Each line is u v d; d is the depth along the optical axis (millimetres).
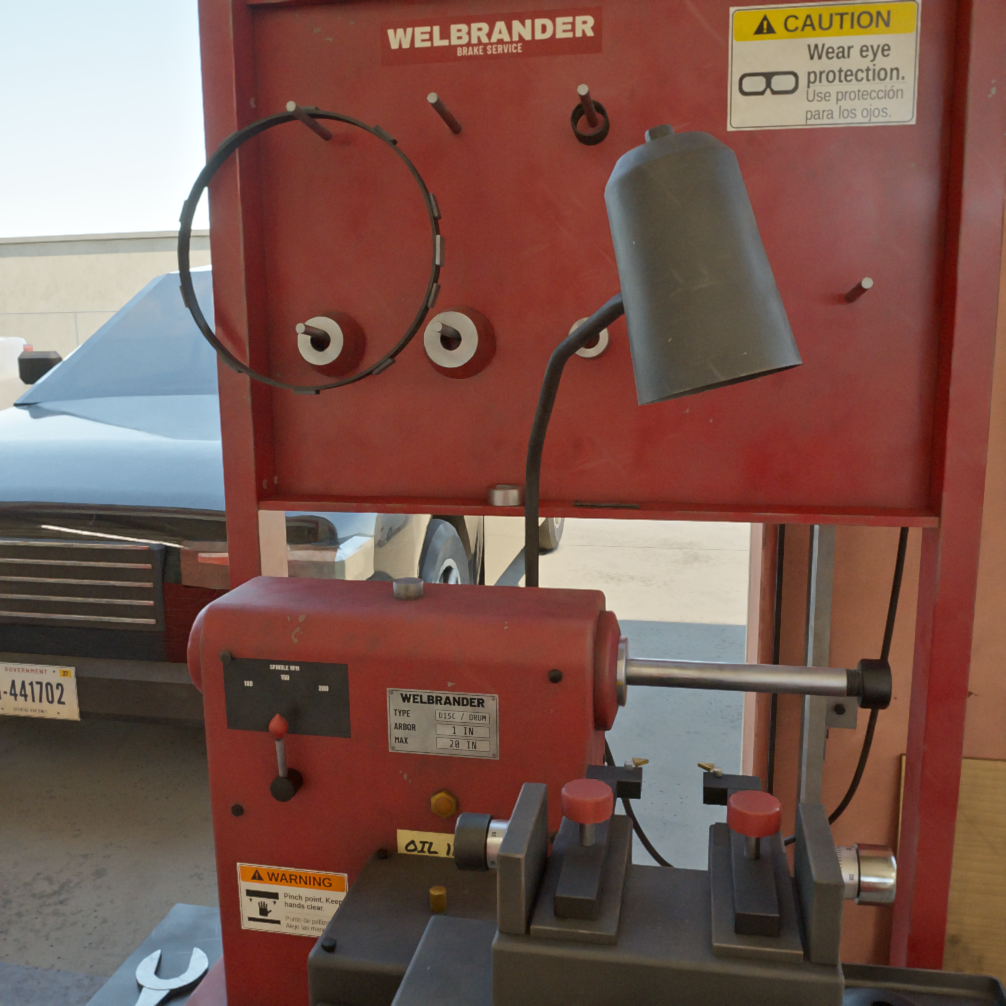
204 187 1150
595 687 853
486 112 1140
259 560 1232
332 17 1153
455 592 939
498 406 1200
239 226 1158
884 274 1091
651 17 1088
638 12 1090
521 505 1173
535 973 542
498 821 591
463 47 1131
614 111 1114
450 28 1130
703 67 1088
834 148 1078
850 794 1358
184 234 1149
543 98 1125
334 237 1201
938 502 1081
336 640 874
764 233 1107
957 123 1027
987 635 1378
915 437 1116
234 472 1216
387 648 864
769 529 1408
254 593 942
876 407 1119
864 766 1342
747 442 1153
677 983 527
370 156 1174
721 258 570
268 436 1247
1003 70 979
